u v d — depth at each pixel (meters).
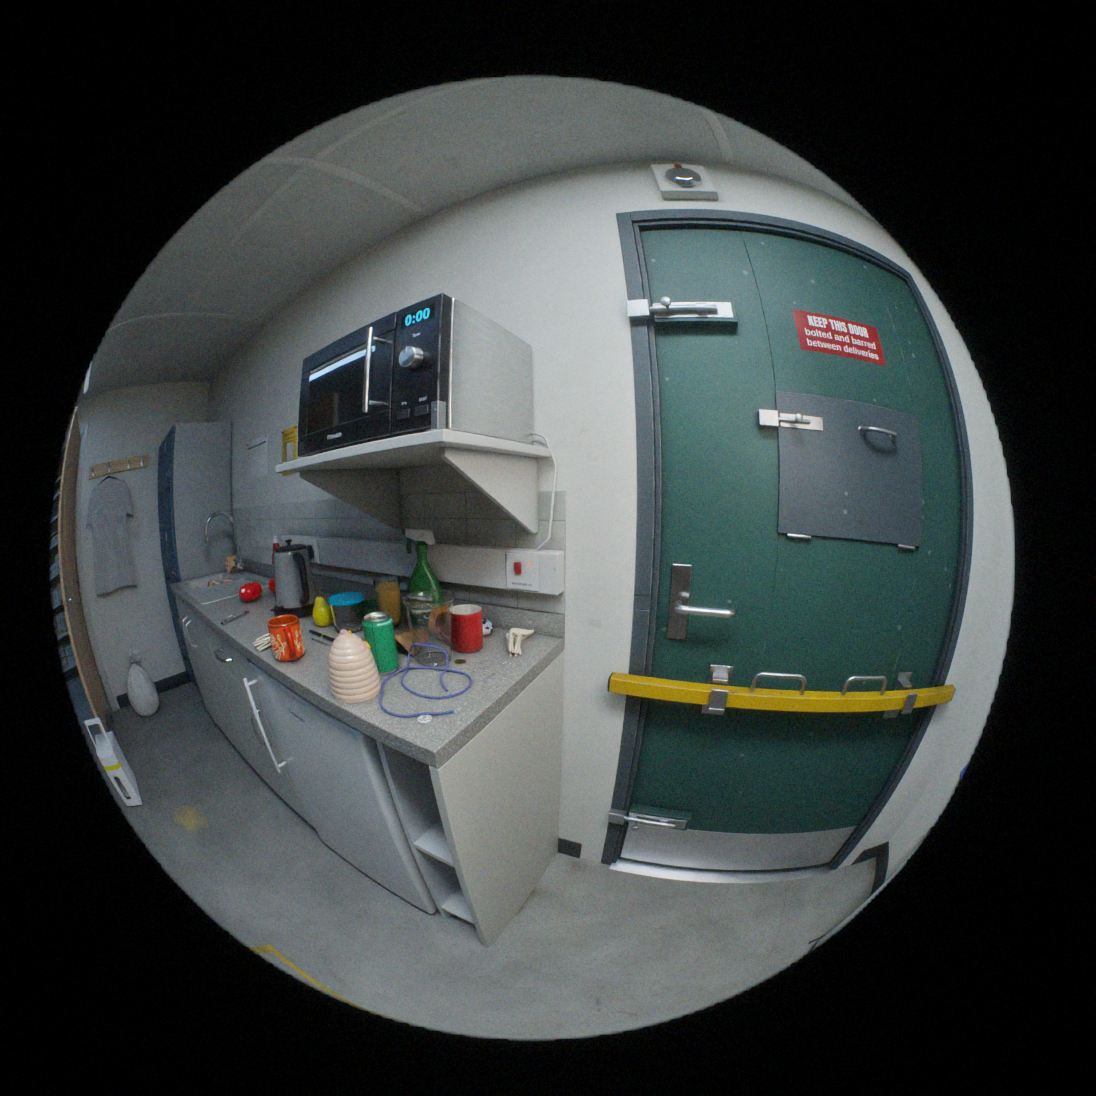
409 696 0.662
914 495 0.529
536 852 0.929
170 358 1.244
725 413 0.733
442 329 0.560
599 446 0.846
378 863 0.787
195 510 1.555
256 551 1.673
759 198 0.486
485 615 1.042
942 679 0.481
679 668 0.877
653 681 0.843
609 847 1.022
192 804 0.887
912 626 0.570
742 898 0.725
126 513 1.433
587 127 0.447
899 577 0.584
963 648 0.433
